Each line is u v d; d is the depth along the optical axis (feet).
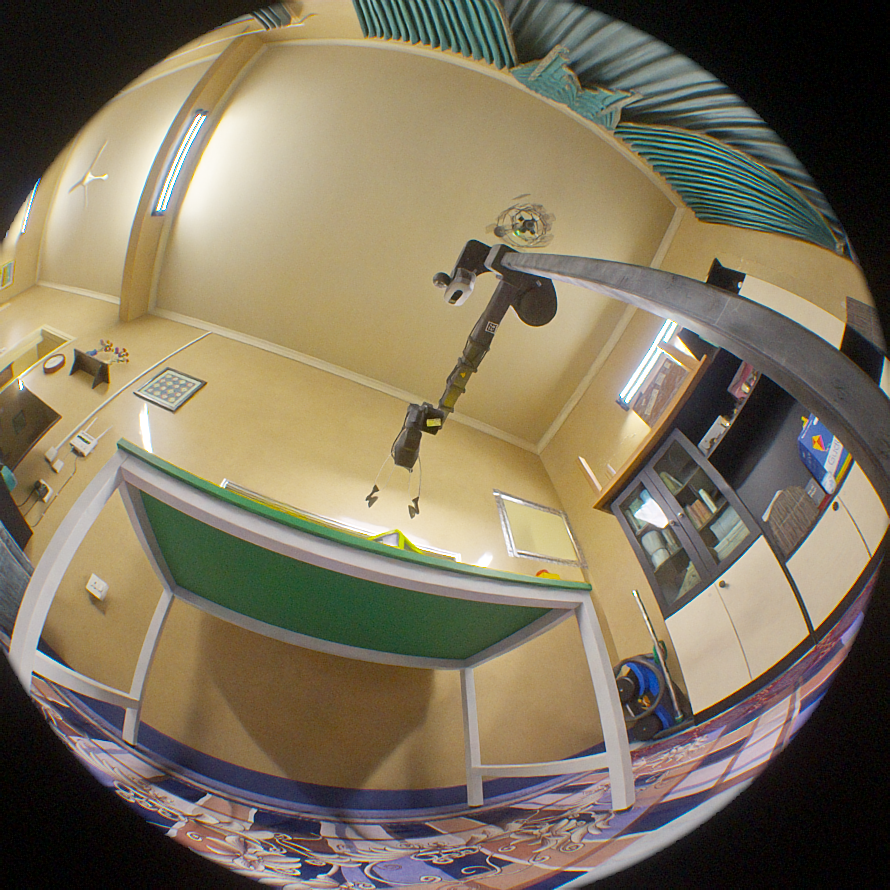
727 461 3.913
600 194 6.016
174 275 6.915
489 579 2.136
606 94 2.190
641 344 7.608
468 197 6.525
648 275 0.659
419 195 6.494
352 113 4.610
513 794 1.928
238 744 1.708
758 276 3.204
